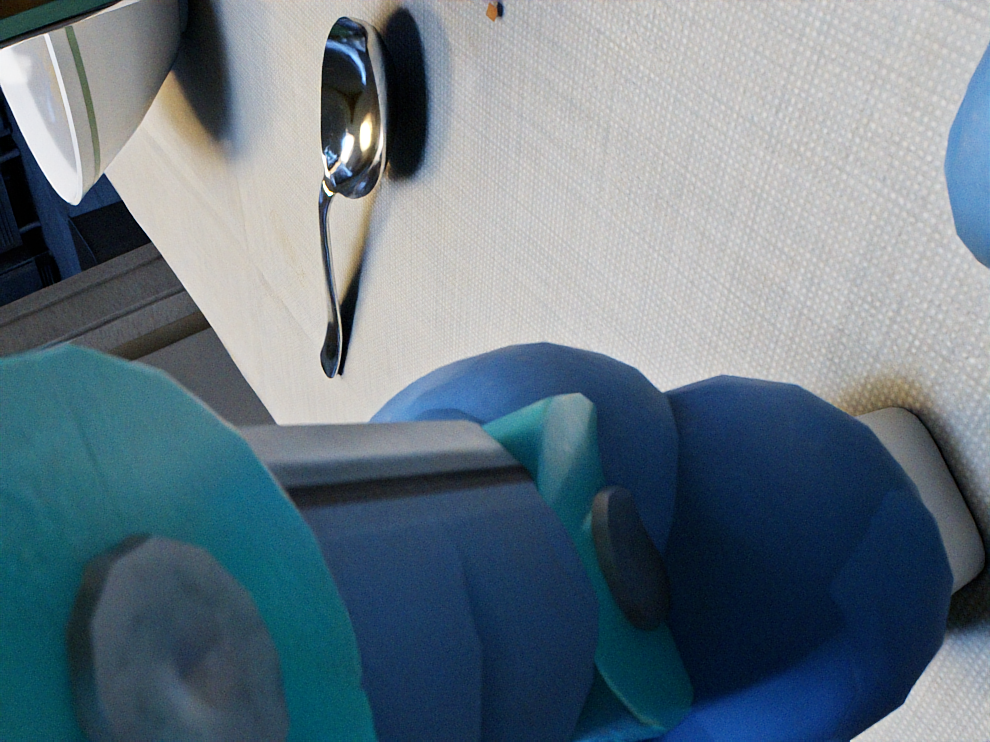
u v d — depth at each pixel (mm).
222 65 478
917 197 199
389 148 345
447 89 324
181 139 572
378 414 55
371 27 323
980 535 217
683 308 269
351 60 352
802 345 239
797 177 221
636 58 248
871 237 211
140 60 462
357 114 367
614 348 302
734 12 219
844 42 199
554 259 310
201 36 486
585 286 302
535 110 290
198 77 511
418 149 354
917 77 189
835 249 220
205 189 570
